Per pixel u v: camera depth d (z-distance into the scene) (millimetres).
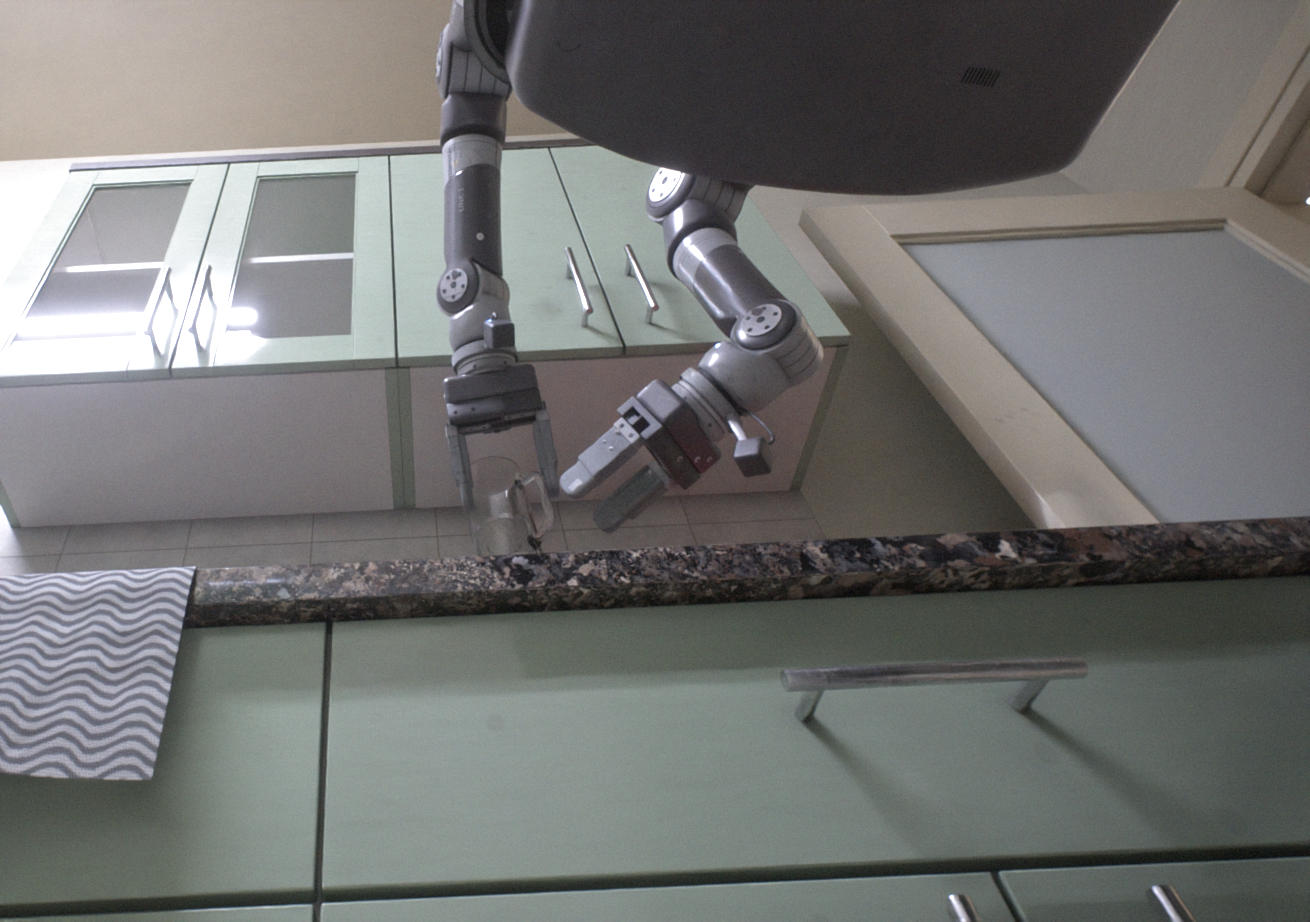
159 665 526
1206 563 574
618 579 573
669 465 792
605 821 470
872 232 1677
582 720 516
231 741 514
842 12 569
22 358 1257
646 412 779
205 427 1292
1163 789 473
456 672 544
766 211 2152
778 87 599
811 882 443
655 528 1362
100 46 2365
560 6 562
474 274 916
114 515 1402
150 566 1340
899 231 1676
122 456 1323
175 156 2539
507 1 642
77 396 1248
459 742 508
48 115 2478
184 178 1700
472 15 643
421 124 2529
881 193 654
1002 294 1531
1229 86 1793
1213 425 1256
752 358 767
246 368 1229
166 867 460
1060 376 1353
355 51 2395
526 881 450
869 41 582
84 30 2338
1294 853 456
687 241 927
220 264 1441
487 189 959
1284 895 431
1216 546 576
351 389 1256
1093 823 461
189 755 508
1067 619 558
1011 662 488
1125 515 1110
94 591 571
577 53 580
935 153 633
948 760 489
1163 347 1399
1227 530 586
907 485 1426
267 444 1317
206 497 1383
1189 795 470
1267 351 1382
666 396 776
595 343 1233
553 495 845
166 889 452
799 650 547
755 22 572
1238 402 1292
